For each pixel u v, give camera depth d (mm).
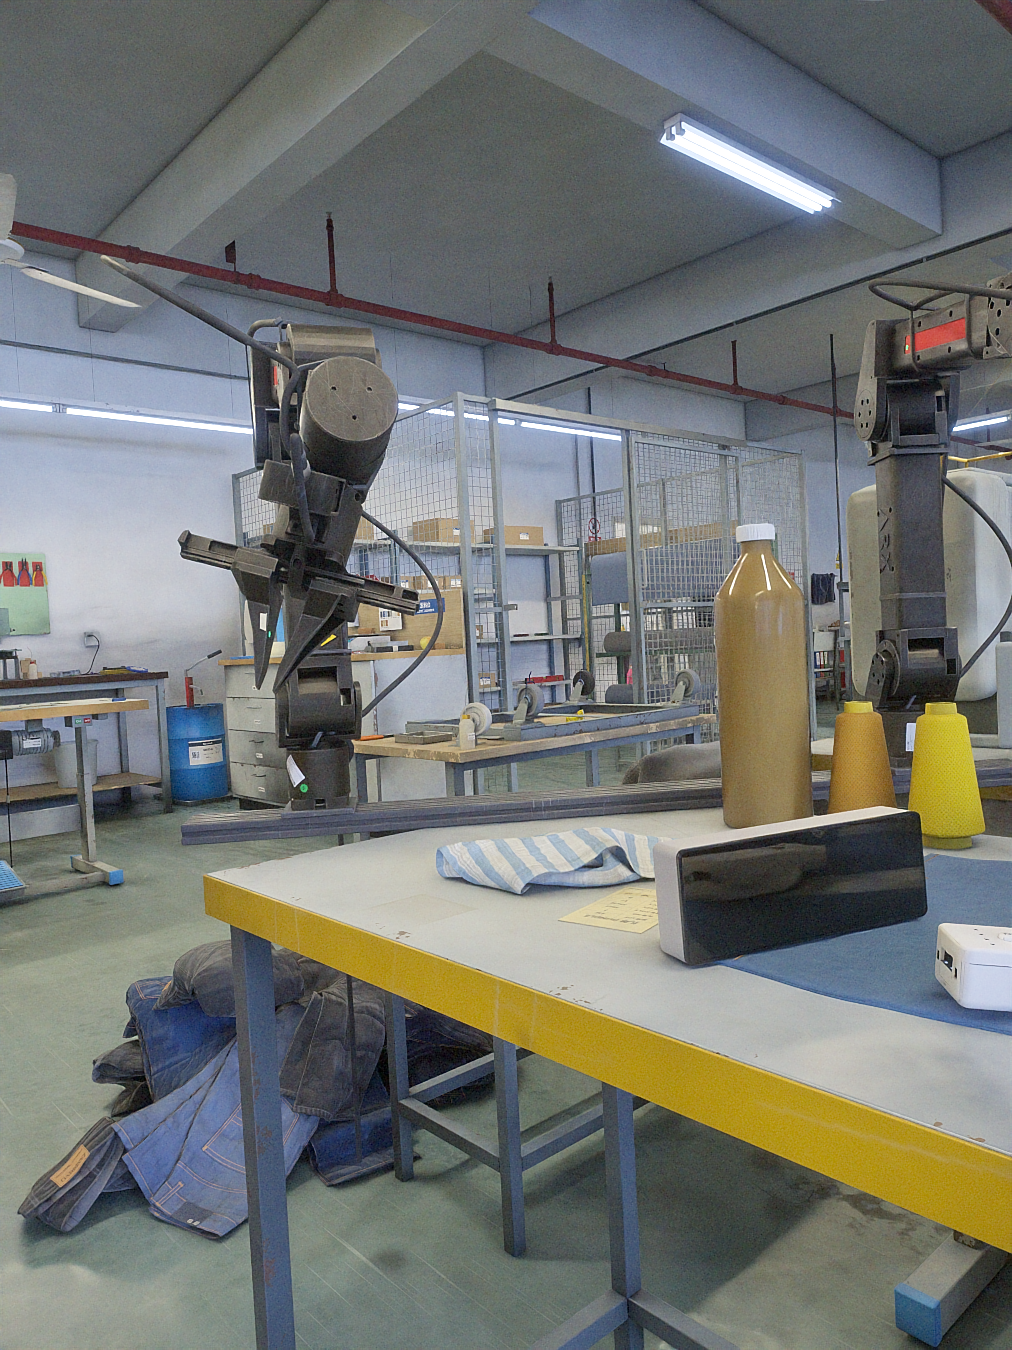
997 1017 425
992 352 770
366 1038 1842
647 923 594
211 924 3330
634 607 5736
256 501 6970
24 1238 1562
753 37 4195
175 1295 1403
